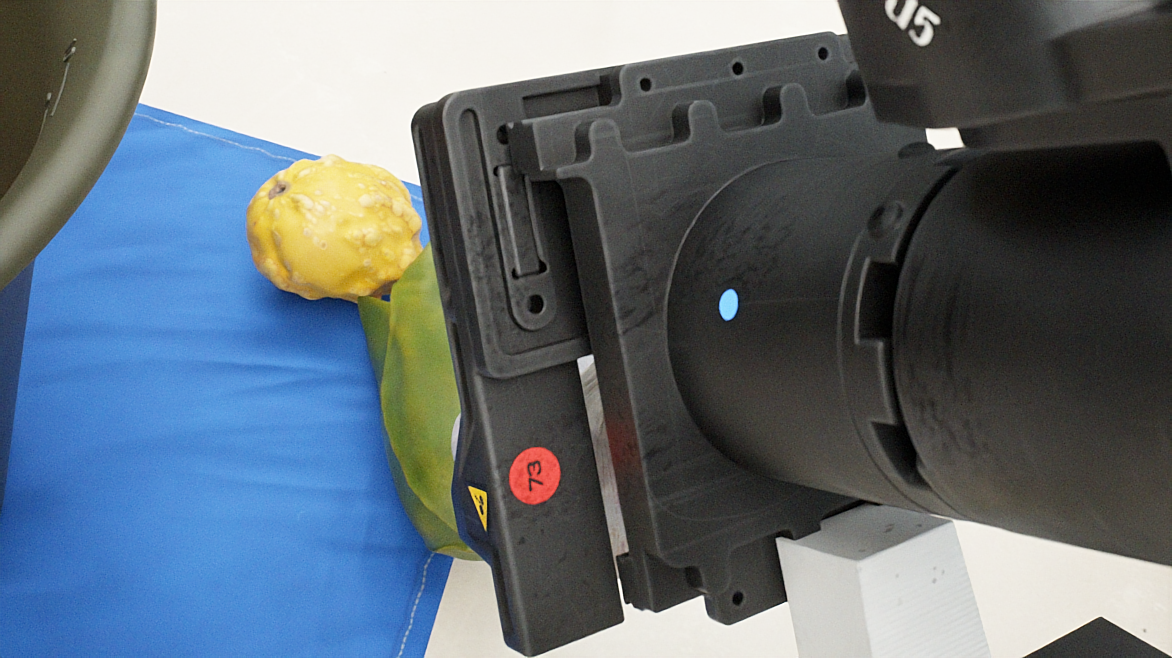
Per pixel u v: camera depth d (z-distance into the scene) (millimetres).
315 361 577
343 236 562
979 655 234
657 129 245
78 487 508
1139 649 263
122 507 506
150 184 631
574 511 247
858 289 194
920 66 162
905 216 195
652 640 513
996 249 175
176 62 698
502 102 244
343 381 572
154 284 589
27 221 305
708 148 243
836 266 200
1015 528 183
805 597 238
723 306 220
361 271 570
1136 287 154
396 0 773
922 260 186
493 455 241
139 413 539
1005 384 168
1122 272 156
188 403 548
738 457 232
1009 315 169
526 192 244
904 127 266
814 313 201
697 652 513
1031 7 151
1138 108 150
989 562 570
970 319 174
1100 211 165
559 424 248
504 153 242
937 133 785
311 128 683
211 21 727
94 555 489
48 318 563
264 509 519
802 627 239
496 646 498
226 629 479
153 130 657
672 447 232
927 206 196
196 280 595
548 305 243
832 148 256
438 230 255
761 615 530
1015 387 167
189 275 597
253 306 592
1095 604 564
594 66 766
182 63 698
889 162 214
